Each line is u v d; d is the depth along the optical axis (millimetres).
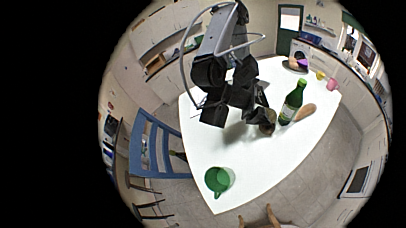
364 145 475
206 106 181
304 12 729
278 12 1258
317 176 719
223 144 349
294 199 628
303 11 725
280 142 333
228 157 318
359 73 529
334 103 412
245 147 336
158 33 509
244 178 272
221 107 204
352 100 837
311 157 876
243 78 165
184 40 70
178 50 1159
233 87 212
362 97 570
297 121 375
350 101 894
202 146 348
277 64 690
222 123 211
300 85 191
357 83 592
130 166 96
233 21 125
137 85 893
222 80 173
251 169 288
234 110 437
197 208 610
